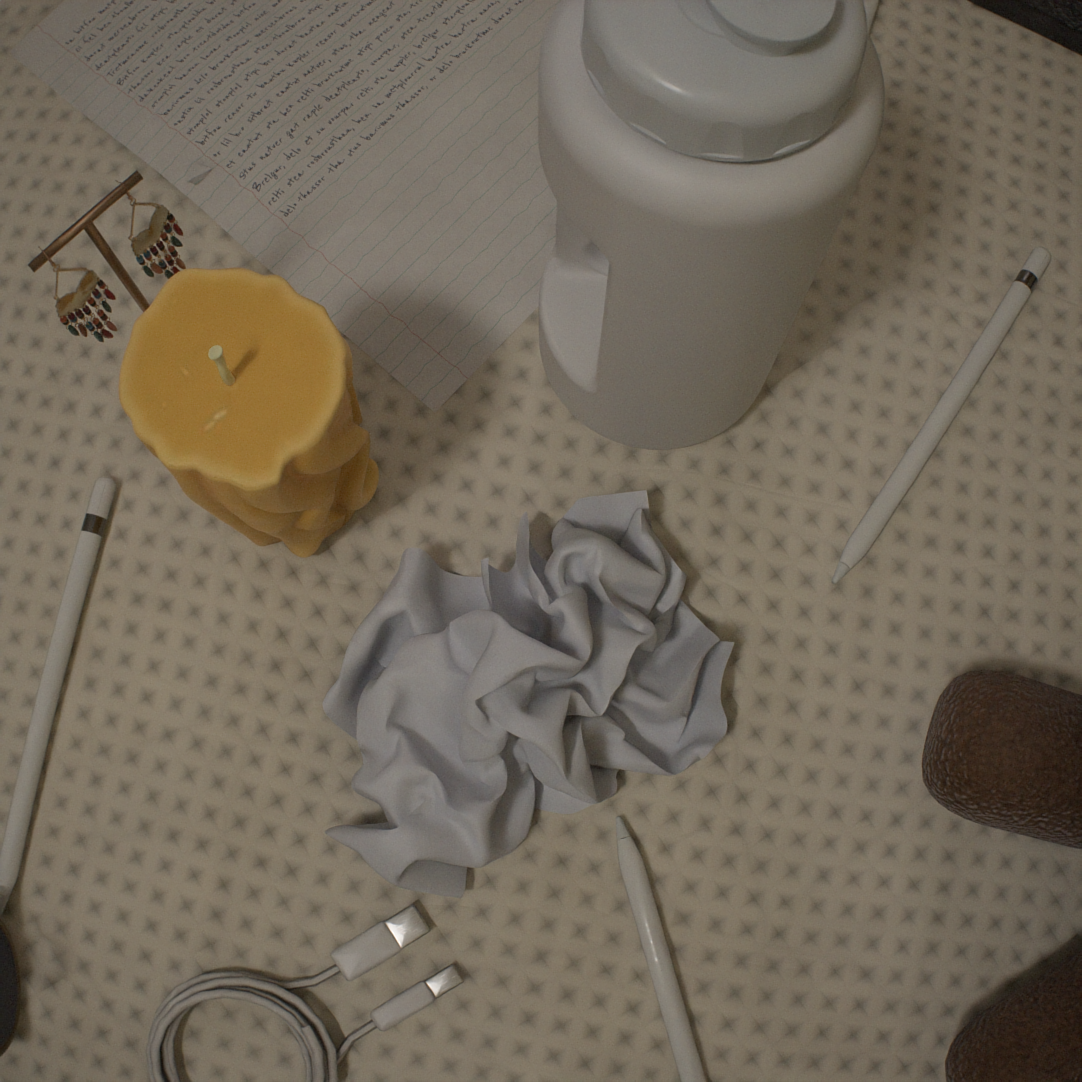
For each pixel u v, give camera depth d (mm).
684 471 501
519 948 464
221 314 379
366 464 437
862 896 467
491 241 520
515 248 520
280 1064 455
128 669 486
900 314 514
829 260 519
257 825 474
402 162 528
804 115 282
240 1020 459
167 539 496
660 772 461
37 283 520
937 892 467
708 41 279
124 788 477
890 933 464
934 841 471
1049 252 512
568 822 474
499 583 479
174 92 530
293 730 481
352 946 457
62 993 460
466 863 444
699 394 432
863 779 476
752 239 316
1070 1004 410
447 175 527
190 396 374
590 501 491
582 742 442
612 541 453
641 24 280
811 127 289
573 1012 459
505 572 491
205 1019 459
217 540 496
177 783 477
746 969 462
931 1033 456
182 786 477
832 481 500
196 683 485
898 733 480
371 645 462
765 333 394
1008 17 544
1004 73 539
